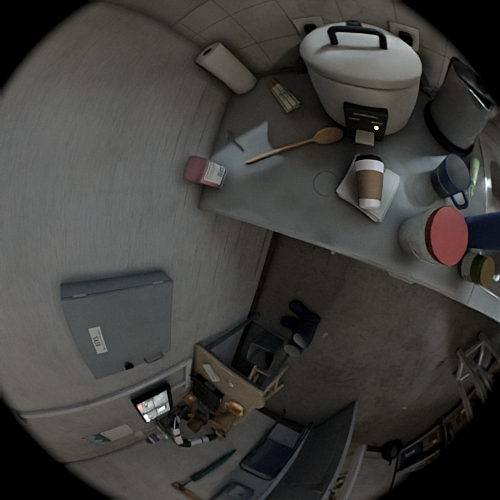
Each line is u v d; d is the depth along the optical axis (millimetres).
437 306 598
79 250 312
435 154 181
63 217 252
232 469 537
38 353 155
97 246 359
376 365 846
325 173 367
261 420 1251
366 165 240
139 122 332
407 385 603
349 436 496
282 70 389
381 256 300
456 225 102
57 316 254
